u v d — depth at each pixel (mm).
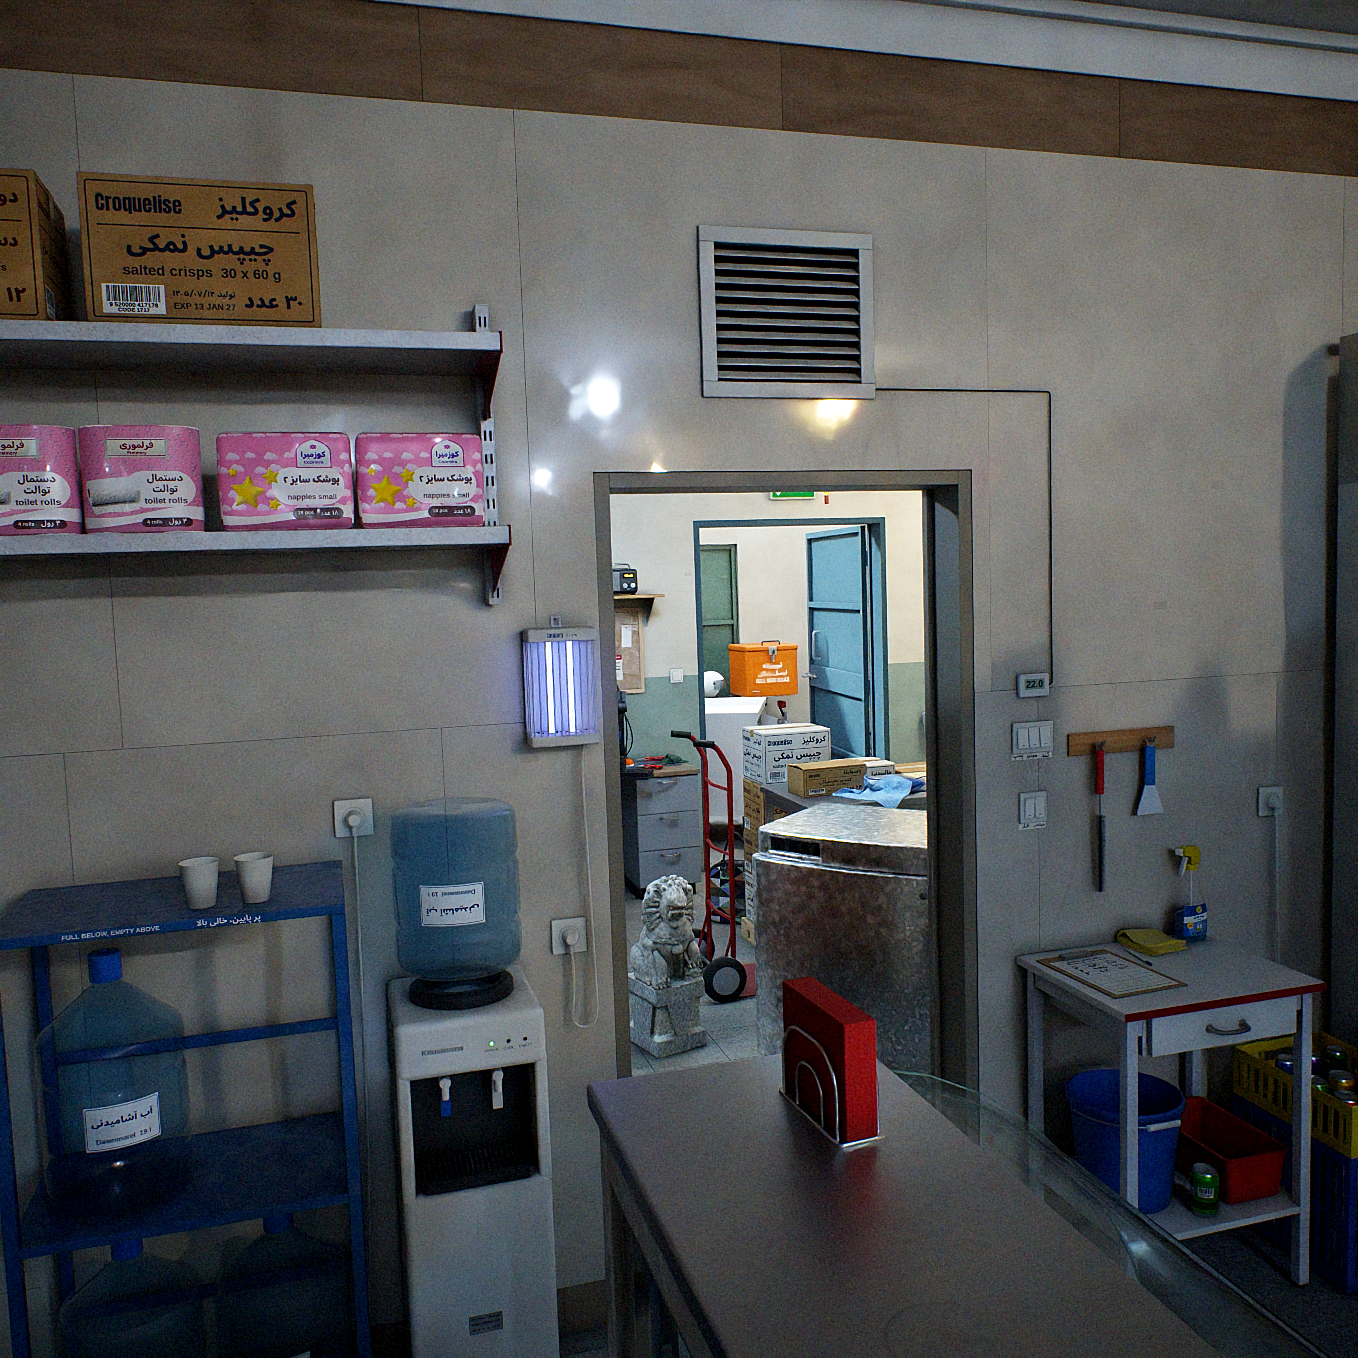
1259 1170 2989
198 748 2571
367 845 2689
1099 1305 933
